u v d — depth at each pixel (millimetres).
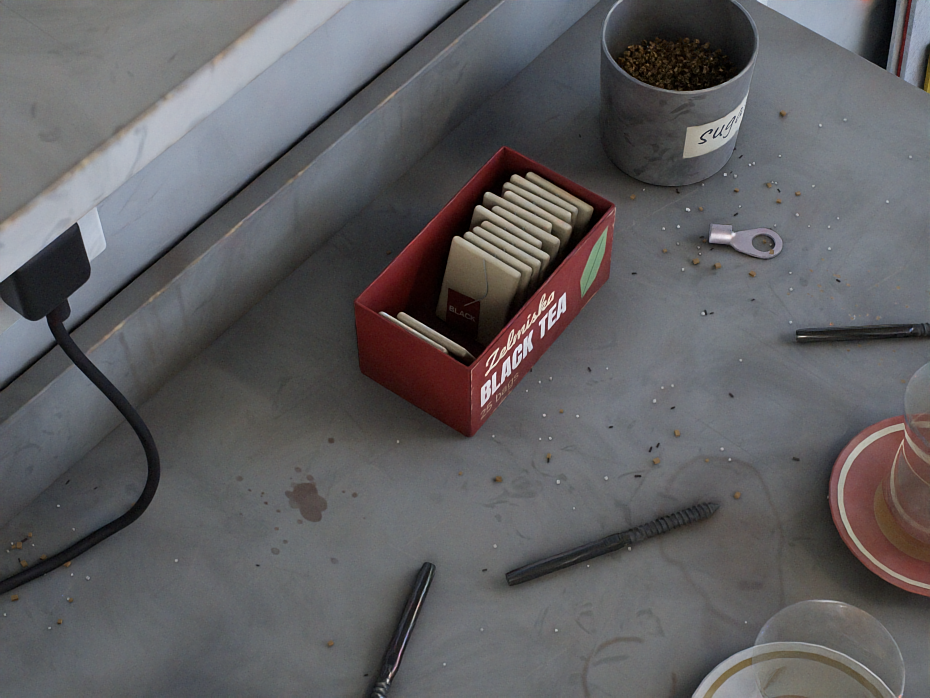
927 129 1049
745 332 963
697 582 875
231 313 959
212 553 886
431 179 1028
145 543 889
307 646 856
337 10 518
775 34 1095
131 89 478
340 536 891
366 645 856
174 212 902
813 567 880
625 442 923
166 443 924
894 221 1008
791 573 878
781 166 1032
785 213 1012
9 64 484
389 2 956
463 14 1006
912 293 978
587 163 1034
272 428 929
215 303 941
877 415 932
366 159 985
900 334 956
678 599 870
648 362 952
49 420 876
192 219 918
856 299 976
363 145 975
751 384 944
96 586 875
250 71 500
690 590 873
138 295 891
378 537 891
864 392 940
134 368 912
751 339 961
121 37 490
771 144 1042
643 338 961
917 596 870
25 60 485
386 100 969
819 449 920
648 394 940
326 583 876
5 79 481
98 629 862
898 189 1022
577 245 919
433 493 905
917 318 968
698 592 872
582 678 846
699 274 987
